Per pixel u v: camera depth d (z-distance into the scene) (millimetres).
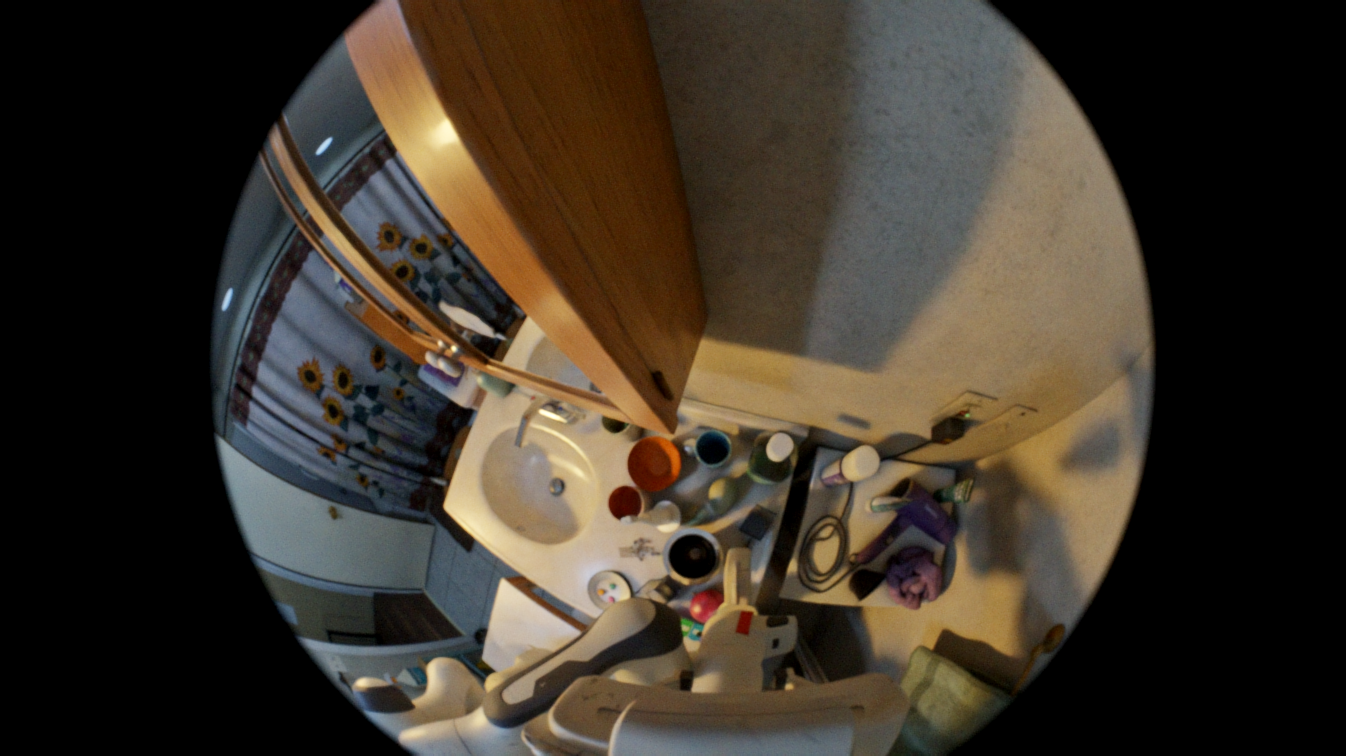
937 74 52
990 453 380
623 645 193
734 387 487
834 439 572
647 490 576
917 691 151
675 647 212
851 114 103
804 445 675
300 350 538
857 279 209
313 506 480
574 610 1016
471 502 665
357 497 1029
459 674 207
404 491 1286
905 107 82
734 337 352
